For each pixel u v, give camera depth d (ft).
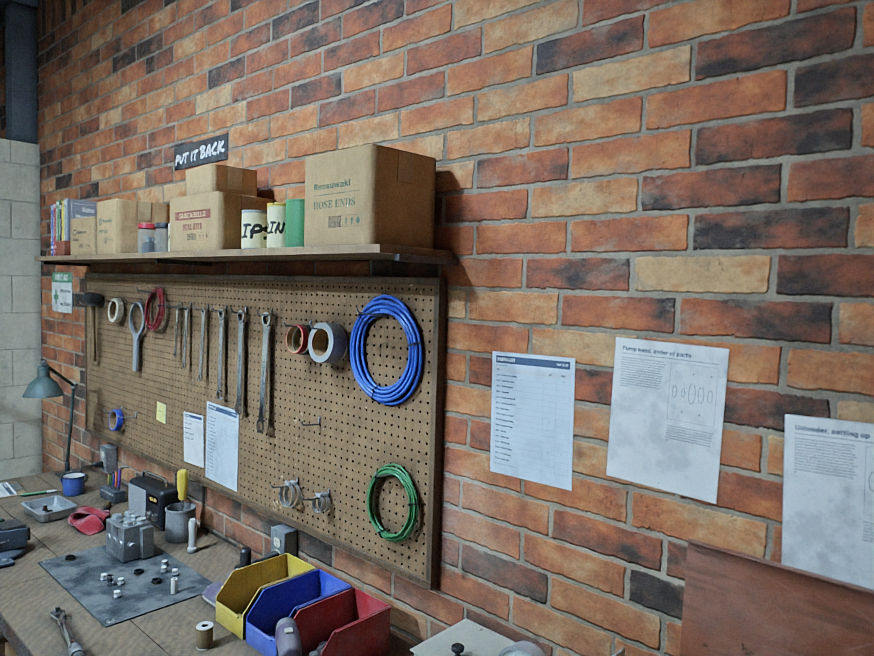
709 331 3.804
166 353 8.382
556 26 4.449
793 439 3.513
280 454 6.684
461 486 5.138
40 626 5.643
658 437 4.026
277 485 6.736
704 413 3.831
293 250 5.247
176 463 8.269
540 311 4.595
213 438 7.594
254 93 6.996
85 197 10.366
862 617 3.099
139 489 8.080
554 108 4.476
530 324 4.655
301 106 6.433
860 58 3.266
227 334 7.338
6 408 11.687
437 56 5.195
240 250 5.790
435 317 5.147
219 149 7.499
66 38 10.758
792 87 3.477
